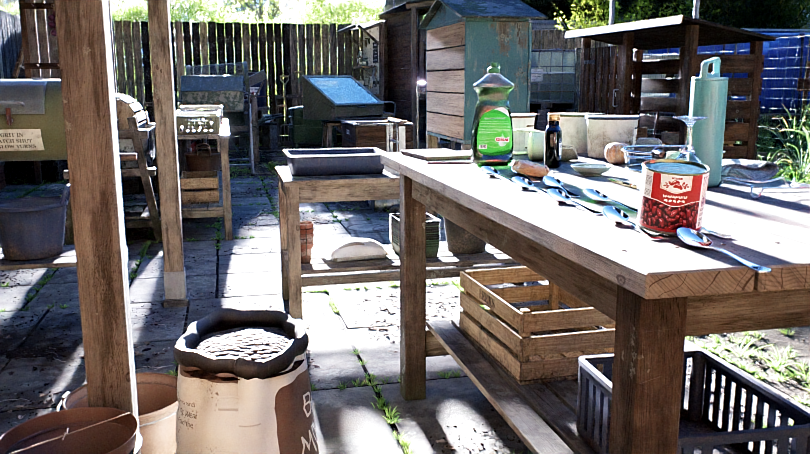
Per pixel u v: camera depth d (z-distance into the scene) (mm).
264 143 11674
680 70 6025
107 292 1502
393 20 10923
